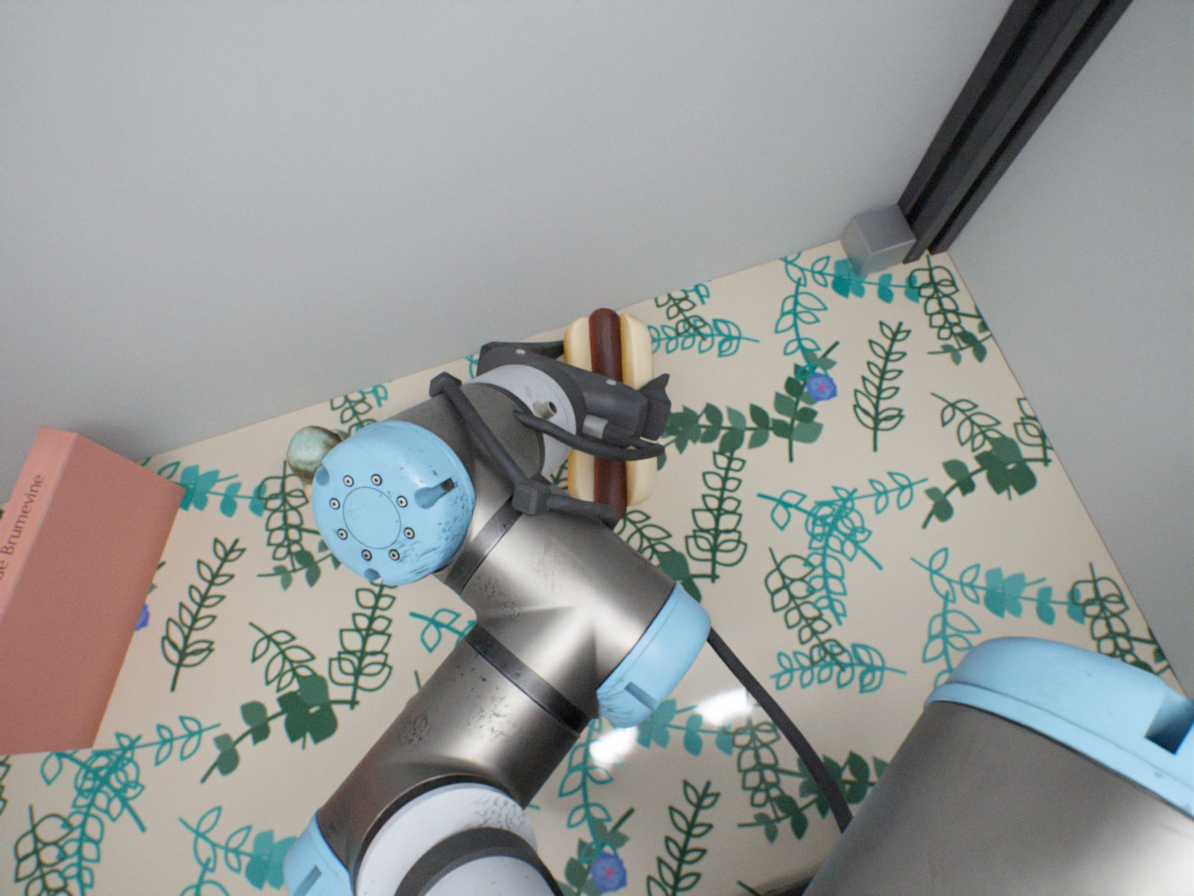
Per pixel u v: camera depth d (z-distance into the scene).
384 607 0.579
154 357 0.496
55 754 0.551
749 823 0.535
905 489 0.601
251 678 0.565
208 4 0.300
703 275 0.642
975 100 0.510
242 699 0.561
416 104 0.379
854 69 0.464
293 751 0.550
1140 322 0.490
